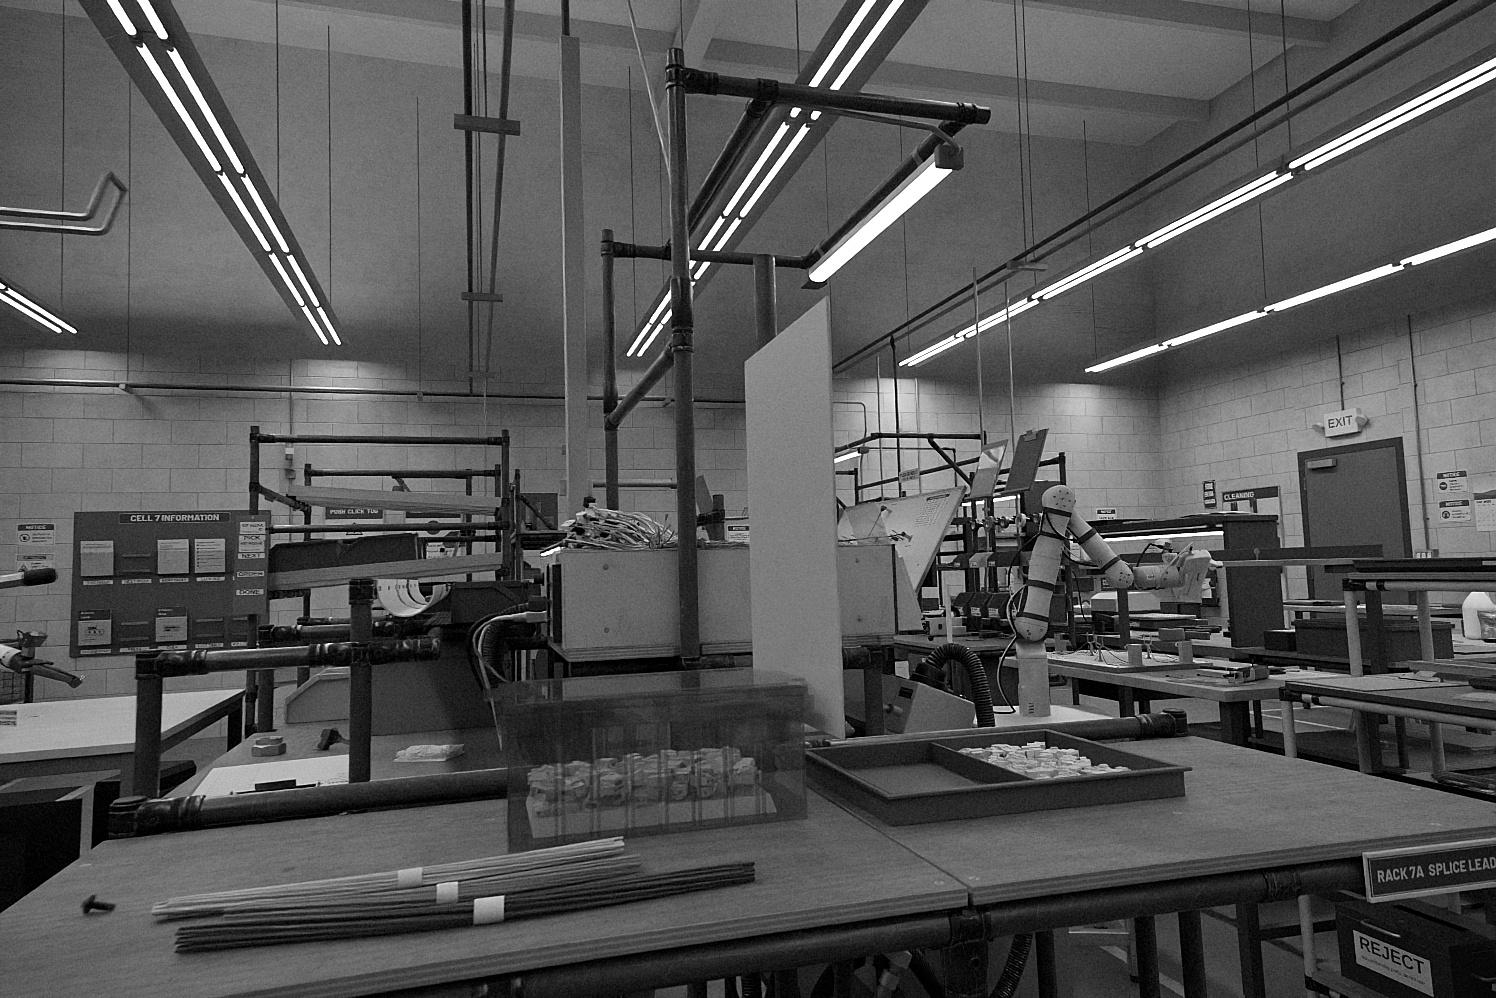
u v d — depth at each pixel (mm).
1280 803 969
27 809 3097
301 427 8457
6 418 7861
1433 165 8075
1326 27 8929
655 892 732
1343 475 8765
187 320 8354
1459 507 7776
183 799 1005
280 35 8622
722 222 5832
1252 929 2717
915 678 1650
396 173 8947
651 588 1435
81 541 7873
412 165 8994
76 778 6553
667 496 9325
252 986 603
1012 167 10851
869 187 10323
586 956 654
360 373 8631
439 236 9006
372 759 1618
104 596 7929
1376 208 8555
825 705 967
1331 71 3412
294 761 1609
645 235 9571
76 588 7880
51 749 2614
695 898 728
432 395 8687
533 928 679
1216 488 10214
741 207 5603
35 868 2879
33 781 6519
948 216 10567
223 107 4237
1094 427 10772
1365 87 8672
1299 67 9339
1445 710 2225
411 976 623
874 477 9963
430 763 1562
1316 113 9150
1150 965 1408
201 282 8410
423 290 8923
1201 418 10416
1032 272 10810
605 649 1409
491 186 9183
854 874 774
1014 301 7817
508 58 3126
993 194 10752
